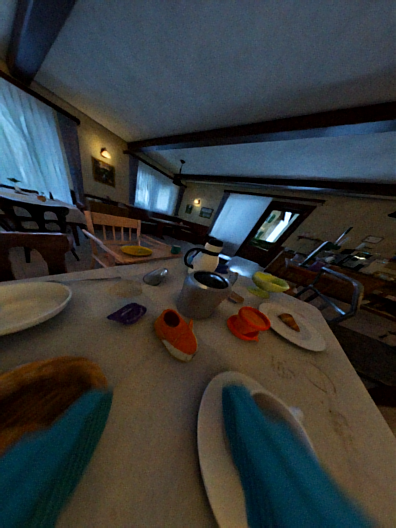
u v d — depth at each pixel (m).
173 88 1.333
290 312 0.449
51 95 1.881
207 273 0.321
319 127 1.218
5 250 0.435
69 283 0.326
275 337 0.331
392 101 0.978
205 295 0.250
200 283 0.261
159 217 4.655
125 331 0.243
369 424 0.200
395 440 0.190
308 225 3.015
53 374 0.144
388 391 0.411
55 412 0.133
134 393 0.166
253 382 0.201
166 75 1.226
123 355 0.204
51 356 0.180
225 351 0.256
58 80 1.629
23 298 0.235
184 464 0.127
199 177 3.591
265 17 0.760
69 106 2.038
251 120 1.459
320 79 0.963
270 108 1.271
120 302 0.309
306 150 1.678
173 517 0.104
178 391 0.179
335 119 1.149
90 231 0.749
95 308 0.274
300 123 1.276
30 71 1.470
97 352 0.198
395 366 0.863
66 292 0.248
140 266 0.522
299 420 0.140
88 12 0.940
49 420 0.127
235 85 1.154
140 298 0.341
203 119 1.626
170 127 1.942
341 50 0.805
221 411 0.165
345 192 2.231
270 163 2.166
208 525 0.104
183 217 5.160
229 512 0.105
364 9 0.657
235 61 0.991
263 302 0.499
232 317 0.360
